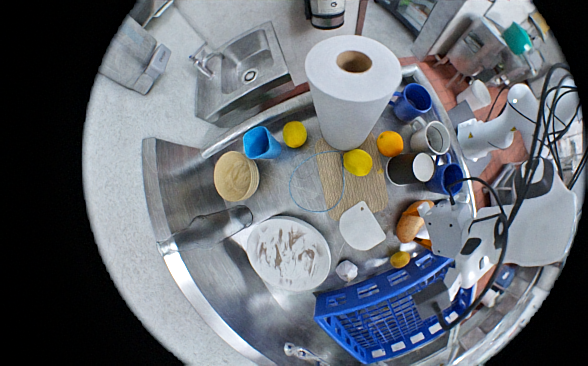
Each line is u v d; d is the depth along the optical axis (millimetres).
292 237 333
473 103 1095
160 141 180
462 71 1027
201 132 373
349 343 253
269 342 165
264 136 338
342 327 303
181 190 219
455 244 174
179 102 274
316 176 376
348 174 372
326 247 320
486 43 554
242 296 229
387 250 354
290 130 328
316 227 362
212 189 333
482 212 138
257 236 325
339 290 331
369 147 380
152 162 152
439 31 862
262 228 325
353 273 308
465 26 720
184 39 252
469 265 98
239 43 460
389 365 303
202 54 381
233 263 277
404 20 1241
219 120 453
